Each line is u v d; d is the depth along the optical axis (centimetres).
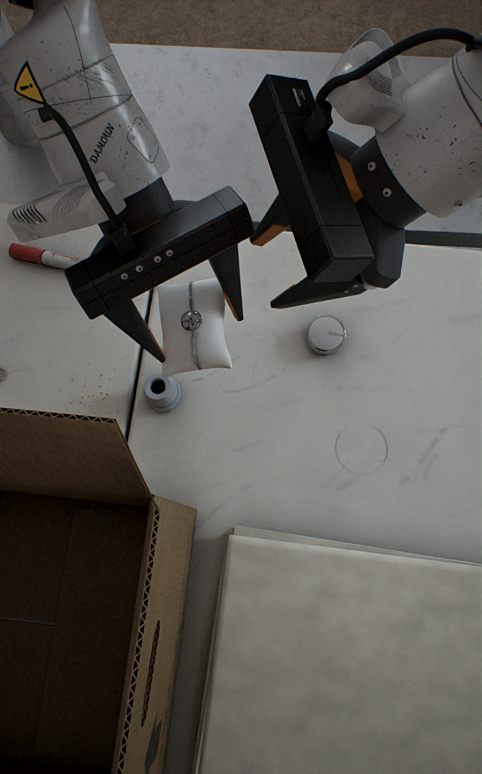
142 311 88.7
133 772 55.6
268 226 47.2
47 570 80.4
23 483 52.8
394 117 36.4
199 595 79.5
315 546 77.8
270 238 48.6
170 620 67.2
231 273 51.3
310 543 77.9
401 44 32.0
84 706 76.2
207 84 108.2
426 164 35.9
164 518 58.1
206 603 79.3
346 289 42.2
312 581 76.9
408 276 88.7
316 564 77.3
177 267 43.1
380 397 84.8
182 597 75.0
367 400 84.7
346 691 73.9
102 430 40.5
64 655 77.6
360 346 86.5
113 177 43.0
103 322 88.3
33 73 39.8
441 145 35.1
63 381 86.5
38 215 41.6
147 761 62.4
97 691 76.5
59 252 91.0
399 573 76.8
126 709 35.9
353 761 72.2
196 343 52.2
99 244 48.2
